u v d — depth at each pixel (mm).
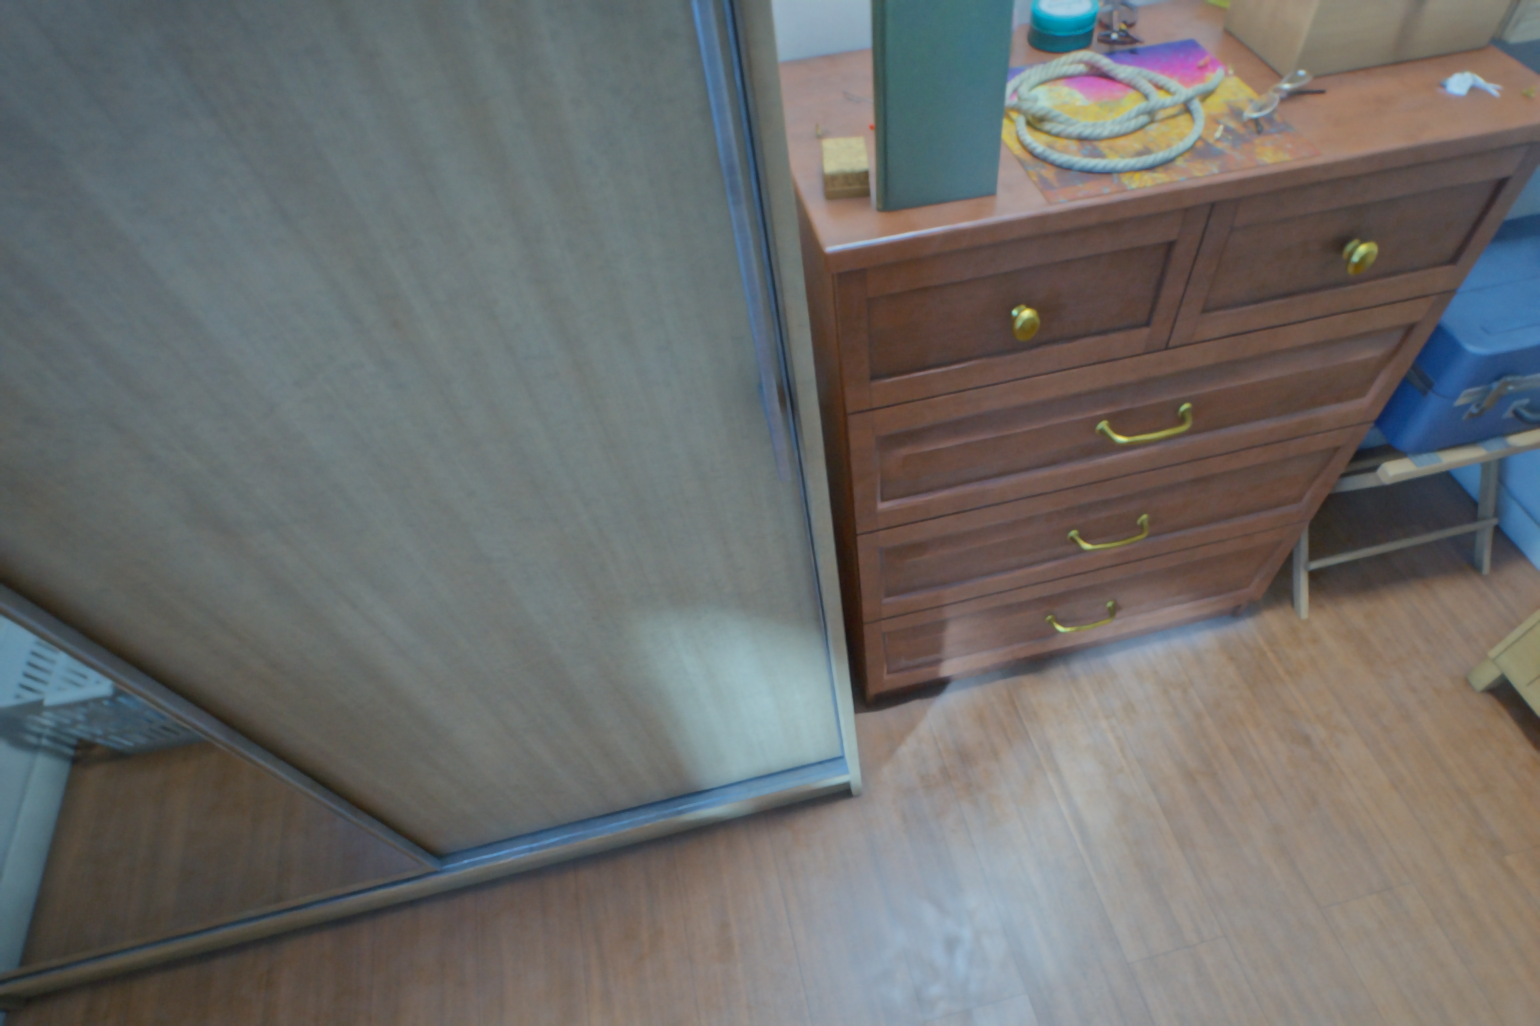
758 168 533
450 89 460
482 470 682
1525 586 1584
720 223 561
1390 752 1412
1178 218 781
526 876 1347
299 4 415
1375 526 1674
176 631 744
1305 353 990
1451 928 1256
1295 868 1312
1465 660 1502
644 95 486
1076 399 957
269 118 450
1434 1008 1198
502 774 1105
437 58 447
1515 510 1619
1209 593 1436
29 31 398
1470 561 1620
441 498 695
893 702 1495
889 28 614
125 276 496
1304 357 994
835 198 748
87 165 447
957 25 622
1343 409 1092
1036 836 1354
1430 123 783
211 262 502
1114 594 1347
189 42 416
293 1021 1240
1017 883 1314
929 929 1281
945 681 1506
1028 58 879
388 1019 1237
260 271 513
